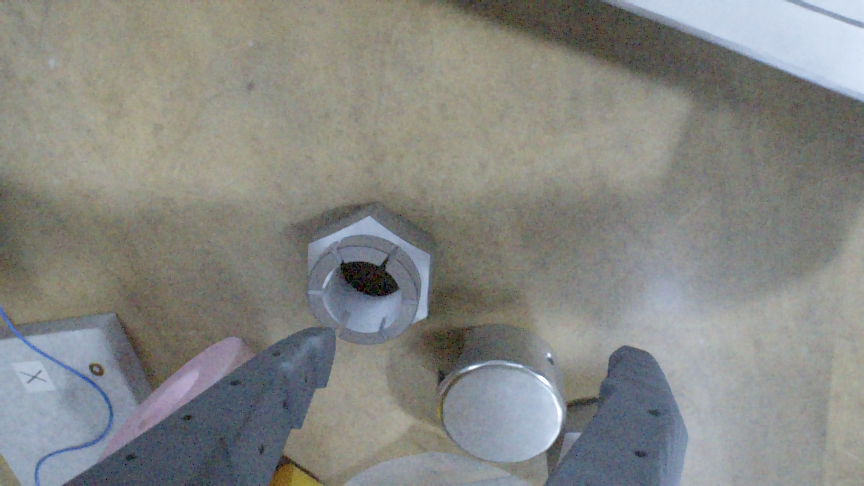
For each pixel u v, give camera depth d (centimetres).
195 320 25.6
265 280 24.3
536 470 26.9
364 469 28.1
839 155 19.6
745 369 23.5
